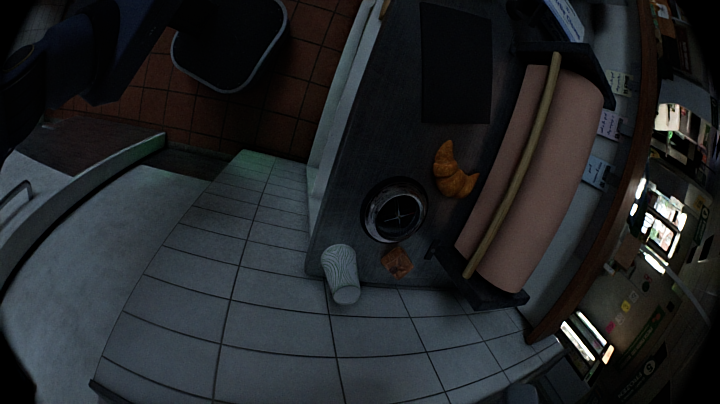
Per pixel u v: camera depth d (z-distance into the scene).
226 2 0.668
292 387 0.282
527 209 0.382
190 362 0.241
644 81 0.204
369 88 0.380
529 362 0.431
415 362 0.394
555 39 0.369
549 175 0.347
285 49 1.029
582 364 2.232
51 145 0.370
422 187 0.469
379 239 0.496
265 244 0.577
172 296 0.323
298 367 0.319
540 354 0.462
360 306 0.500
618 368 2.004
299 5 0.935
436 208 0.516
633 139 0.278
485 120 0.438
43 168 0.273
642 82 0.213
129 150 0.704
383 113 0.404
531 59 0.373
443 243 0.568
